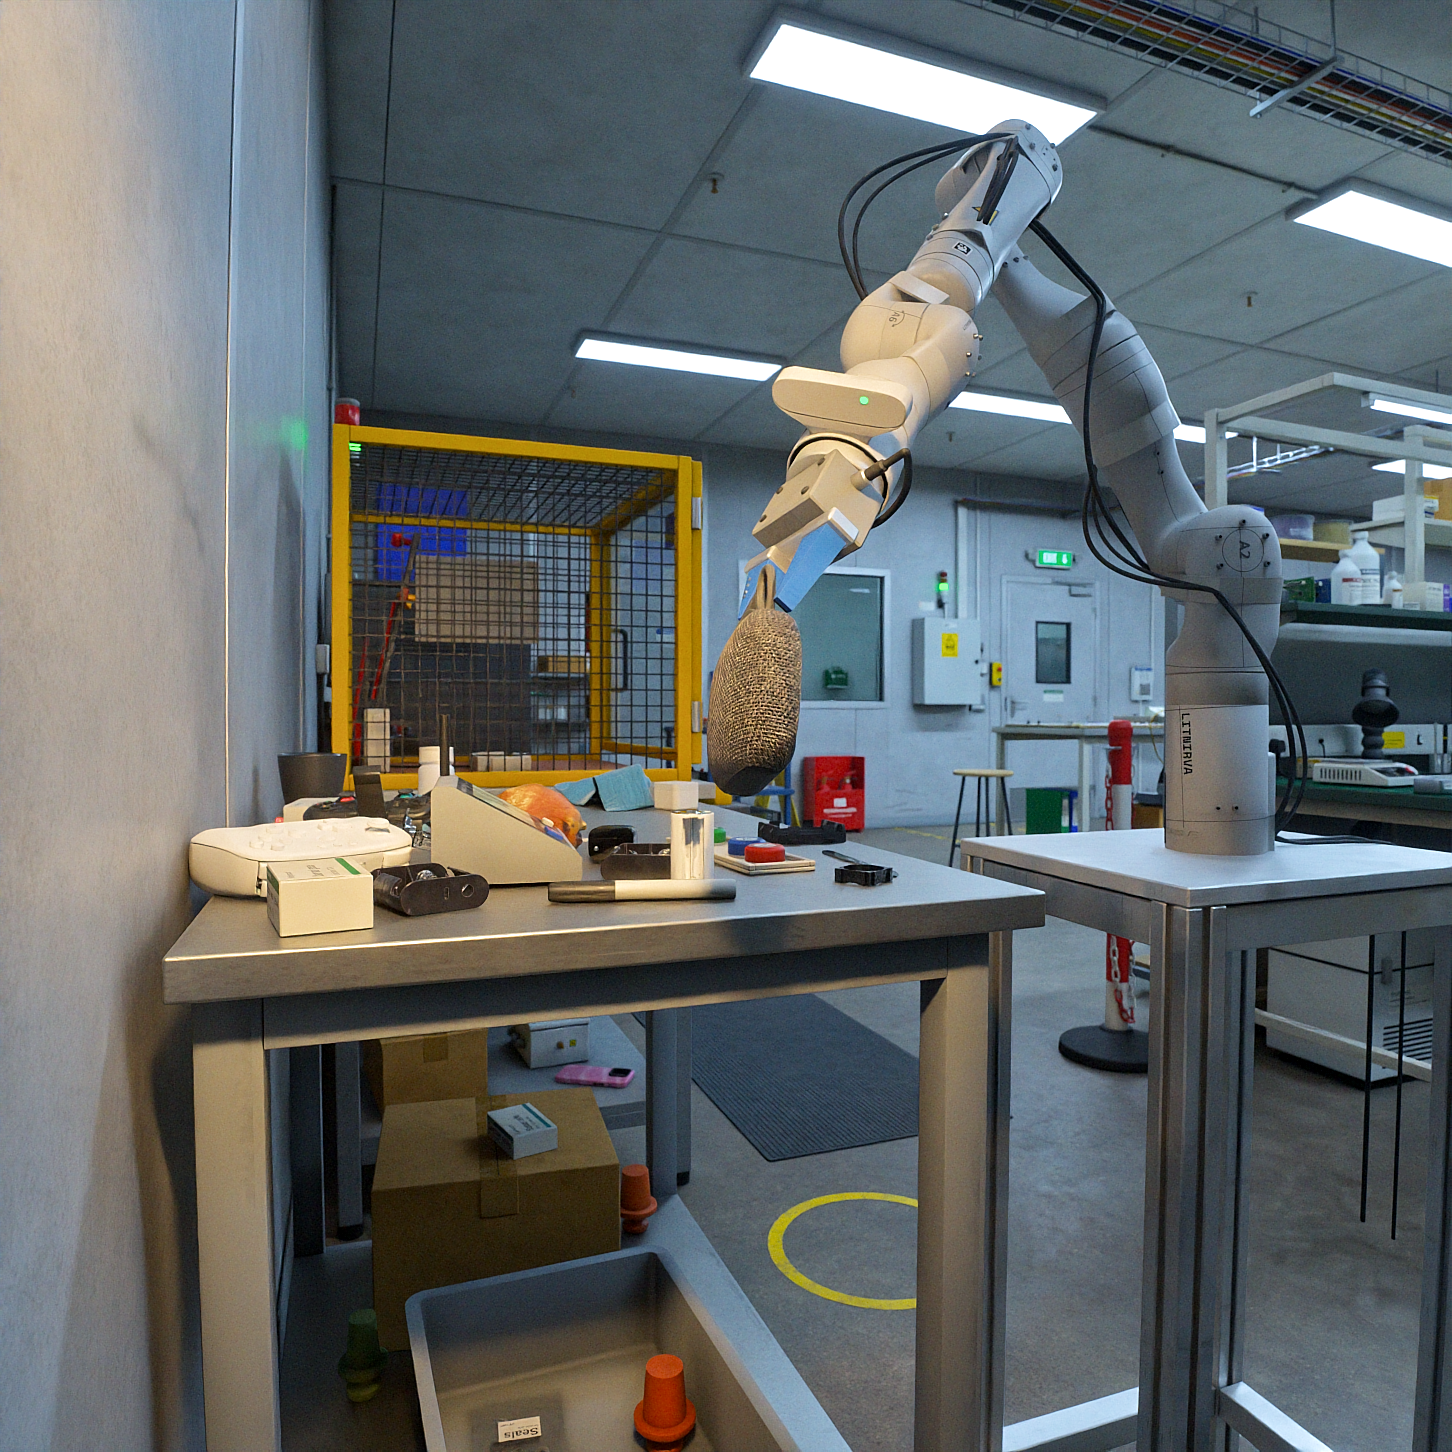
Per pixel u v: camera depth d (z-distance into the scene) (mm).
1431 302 4690
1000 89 3063
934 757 8130
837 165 3597
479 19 2807
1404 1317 1445
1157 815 5589
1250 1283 1550
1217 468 2632
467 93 3158
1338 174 3580
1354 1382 1303
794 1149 2060
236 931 597
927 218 3987
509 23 2826
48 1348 384
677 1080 1903
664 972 665
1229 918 748
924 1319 772
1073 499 8610
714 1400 960
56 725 415
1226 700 896
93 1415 443
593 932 617
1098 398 912
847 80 3029
